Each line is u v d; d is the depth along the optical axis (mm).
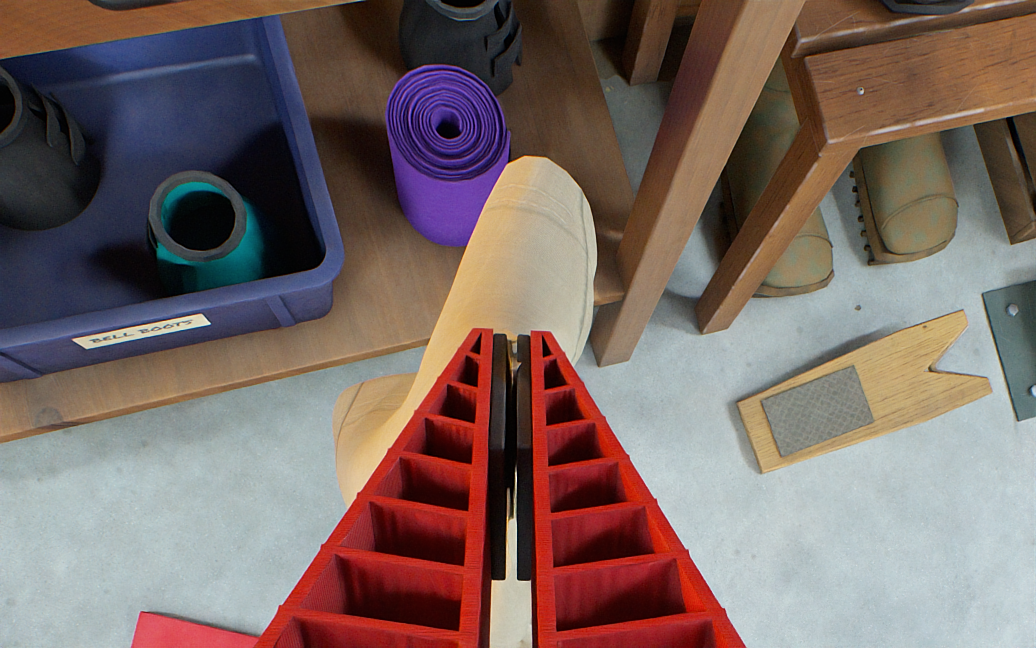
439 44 841
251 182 858
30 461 1023
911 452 1205
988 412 1226
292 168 861
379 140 883
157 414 1047
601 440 106
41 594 1021
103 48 808
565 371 118
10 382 821
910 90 717
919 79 719
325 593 83
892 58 715
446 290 890
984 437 1224
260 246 802
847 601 1184
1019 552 1228
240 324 822
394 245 883
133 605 1037
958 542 1213
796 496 1176
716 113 623
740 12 525
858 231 1202
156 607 1041
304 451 1074
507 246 194
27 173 773
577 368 1132
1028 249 1244
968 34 727
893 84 715
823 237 1126
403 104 778
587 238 219
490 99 789
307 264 864
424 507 91
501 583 181
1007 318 1229
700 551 1152
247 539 1060
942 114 721
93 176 827
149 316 720
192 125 850
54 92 831
